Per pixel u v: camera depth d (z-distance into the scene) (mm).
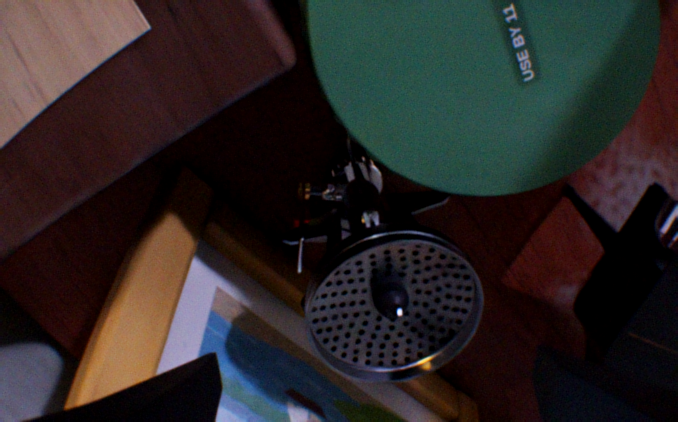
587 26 130
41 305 243
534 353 292
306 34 126
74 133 122
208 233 211
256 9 115
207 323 191
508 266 261
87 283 240
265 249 227
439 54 131
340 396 226
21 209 129
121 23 111
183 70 119
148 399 94
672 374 196
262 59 120
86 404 88
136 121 123
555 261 264
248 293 217
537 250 259
